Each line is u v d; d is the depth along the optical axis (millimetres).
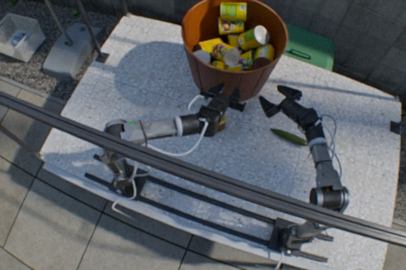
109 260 1676
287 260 1008
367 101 1285
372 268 968
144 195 1119
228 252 1699
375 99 1290
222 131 1228
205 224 1052
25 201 1823
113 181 1028
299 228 827
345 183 1123
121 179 933
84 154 1191
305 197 1105
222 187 370
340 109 1267
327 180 680
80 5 1056
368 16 1526
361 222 344
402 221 1721
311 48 1637
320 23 1759
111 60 1392
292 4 1721
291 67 1363
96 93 1314
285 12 1806
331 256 1002
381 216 1056
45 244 1704
